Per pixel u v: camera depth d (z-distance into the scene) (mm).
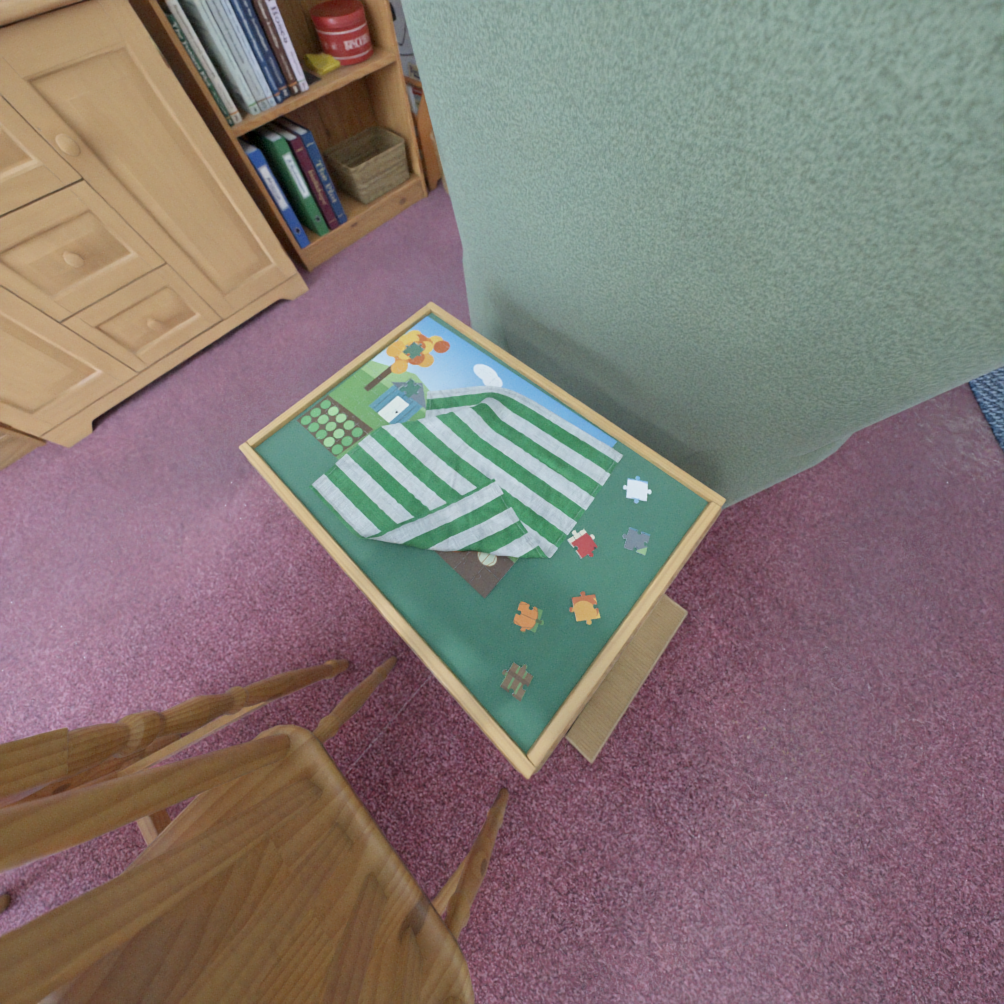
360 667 868
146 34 801
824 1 187
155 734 388
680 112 259
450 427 455
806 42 199
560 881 696
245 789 422
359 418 490
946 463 1012
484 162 423
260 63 1034
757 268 305
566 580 390
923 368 278
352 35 1154
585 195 364
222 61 996
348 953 280
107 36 767
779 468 490
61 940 156
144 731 377
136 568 998
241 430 1175
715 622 872
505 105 348
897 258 239
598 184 345
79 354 1051
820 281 280
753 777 747
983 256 213
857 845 697
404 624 372
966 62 172
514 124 357
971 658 816
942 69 177
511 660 361
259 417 1193
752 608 881
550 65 294
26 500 1104
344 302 1405
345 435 479
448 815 745
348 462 460
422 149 1540
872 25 182
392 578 400
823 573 907
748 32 210
